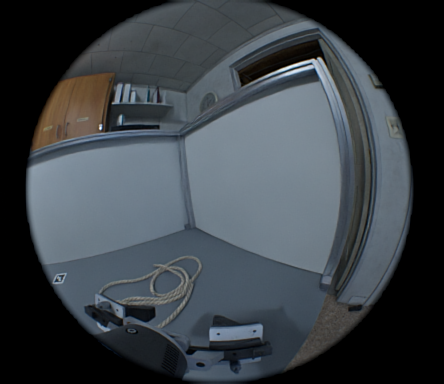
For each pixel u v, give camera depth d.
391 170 0.222
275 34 0.418
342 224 0.187
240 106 0.362
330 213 0.225
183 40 0.538
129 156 0.506
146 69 0.776
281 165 0.309
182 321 0.175
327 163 0.217
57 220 0.246
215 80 0.994
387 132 0.195
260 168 0.359
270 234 0.366
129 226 0.513
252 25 0.394
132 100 0.849
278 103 0.270
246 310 0.201
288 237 0.320
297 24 0.245
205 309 0.214
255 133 0.347
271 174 0.336
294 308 0.170
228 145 0.436
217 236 0.583
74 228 0.314
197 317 0.190
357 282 0.346
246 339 0.053
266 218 0.371
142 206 0.560
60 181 0.266
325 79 0.143
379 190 0.299
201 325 0.168
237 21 0.366
